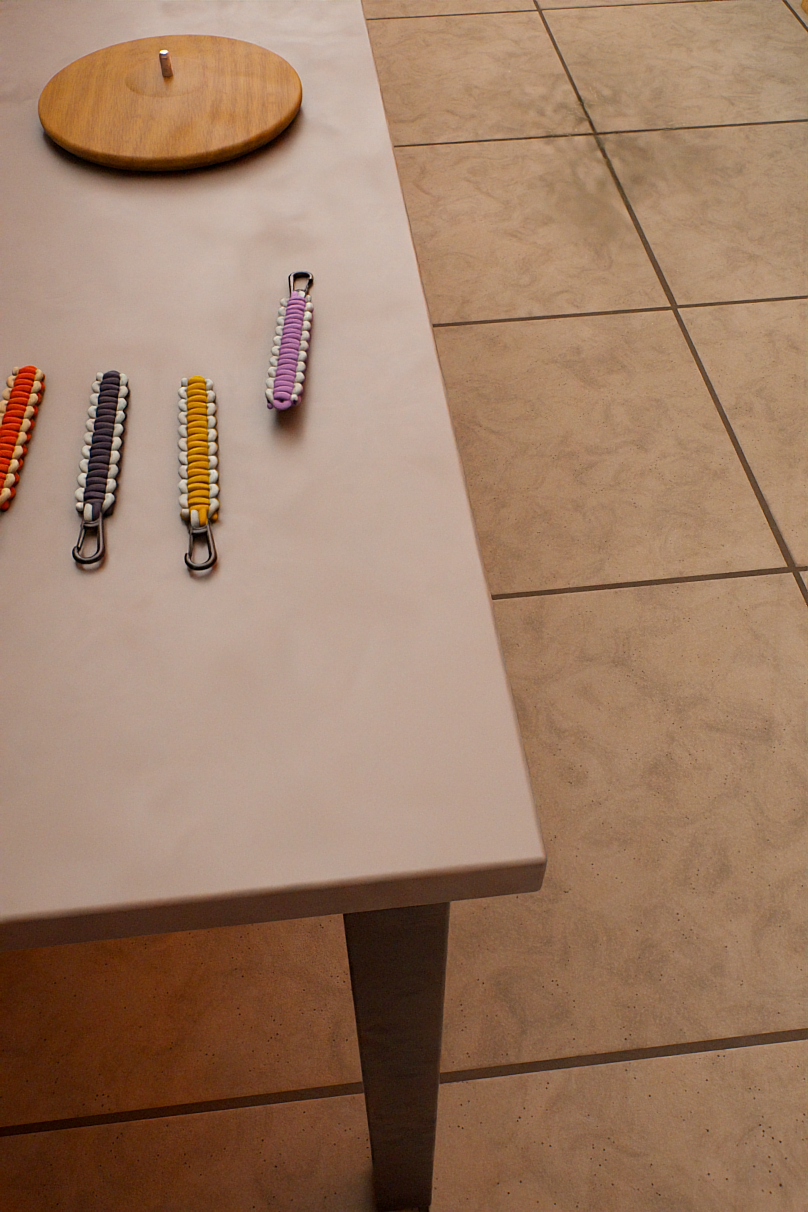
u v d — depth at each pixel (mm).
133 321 619
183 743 441
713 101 2358
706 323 1858
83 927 405
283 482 536
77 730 445
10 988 1145
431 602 487
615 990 1140
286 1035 1113
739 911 1194
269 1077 1087
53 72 814
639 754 1320
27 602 488
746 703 1367
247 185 711
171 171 723
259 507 525
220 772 432
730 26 2593
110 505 527
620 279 1945
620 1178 1026
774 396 1737
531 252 1999
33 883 403
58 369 593
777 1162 1034
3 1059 1099
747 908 1196
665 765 1311
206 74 756
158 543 511
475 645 472
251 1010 1129
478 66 2468
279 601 488
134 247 667
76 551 501
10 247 667
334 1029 1116
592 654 1416
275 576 497
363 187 709
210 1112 1067
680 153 2220
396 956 539
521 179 2161
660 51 2510
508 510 1583
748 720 1351
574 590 1487
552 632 1439
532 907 1198
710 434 1684
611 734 1339
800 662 1407
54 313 625
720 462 1645
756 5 2667
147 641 474
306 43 842
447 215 2079
